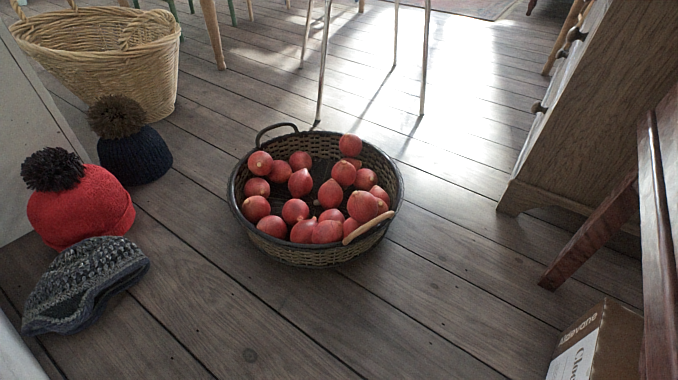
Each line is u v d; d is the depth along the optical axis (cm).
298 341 62.8
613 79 60.3
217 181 96.5
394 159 107.3
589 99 64.2
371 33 202.9
